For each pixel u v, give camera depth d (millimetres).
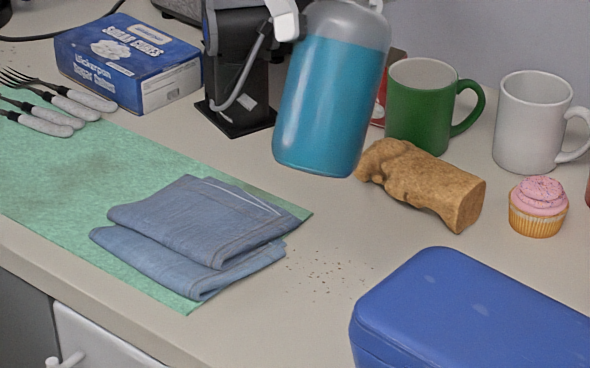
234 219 972
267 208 1004
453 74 1086
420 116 1065
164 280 898
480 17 1213
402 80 1117
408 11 1275
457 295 801
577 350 750
